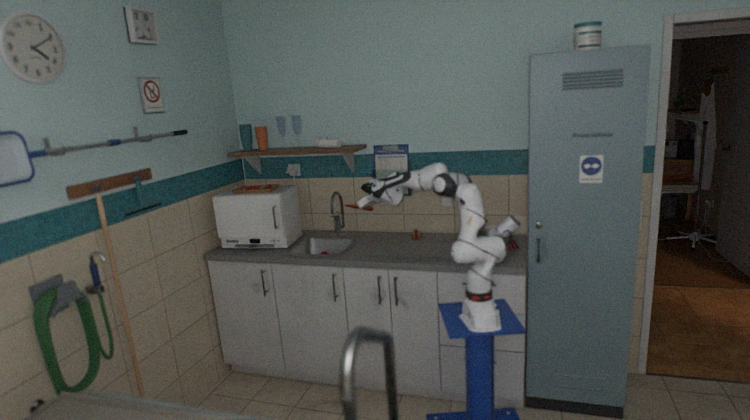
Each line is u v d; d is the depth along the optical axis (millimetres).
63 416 1419
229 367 3209
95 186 2171
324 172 3166
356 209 3164
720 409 2493
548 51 2568
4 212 1800
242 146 3311
